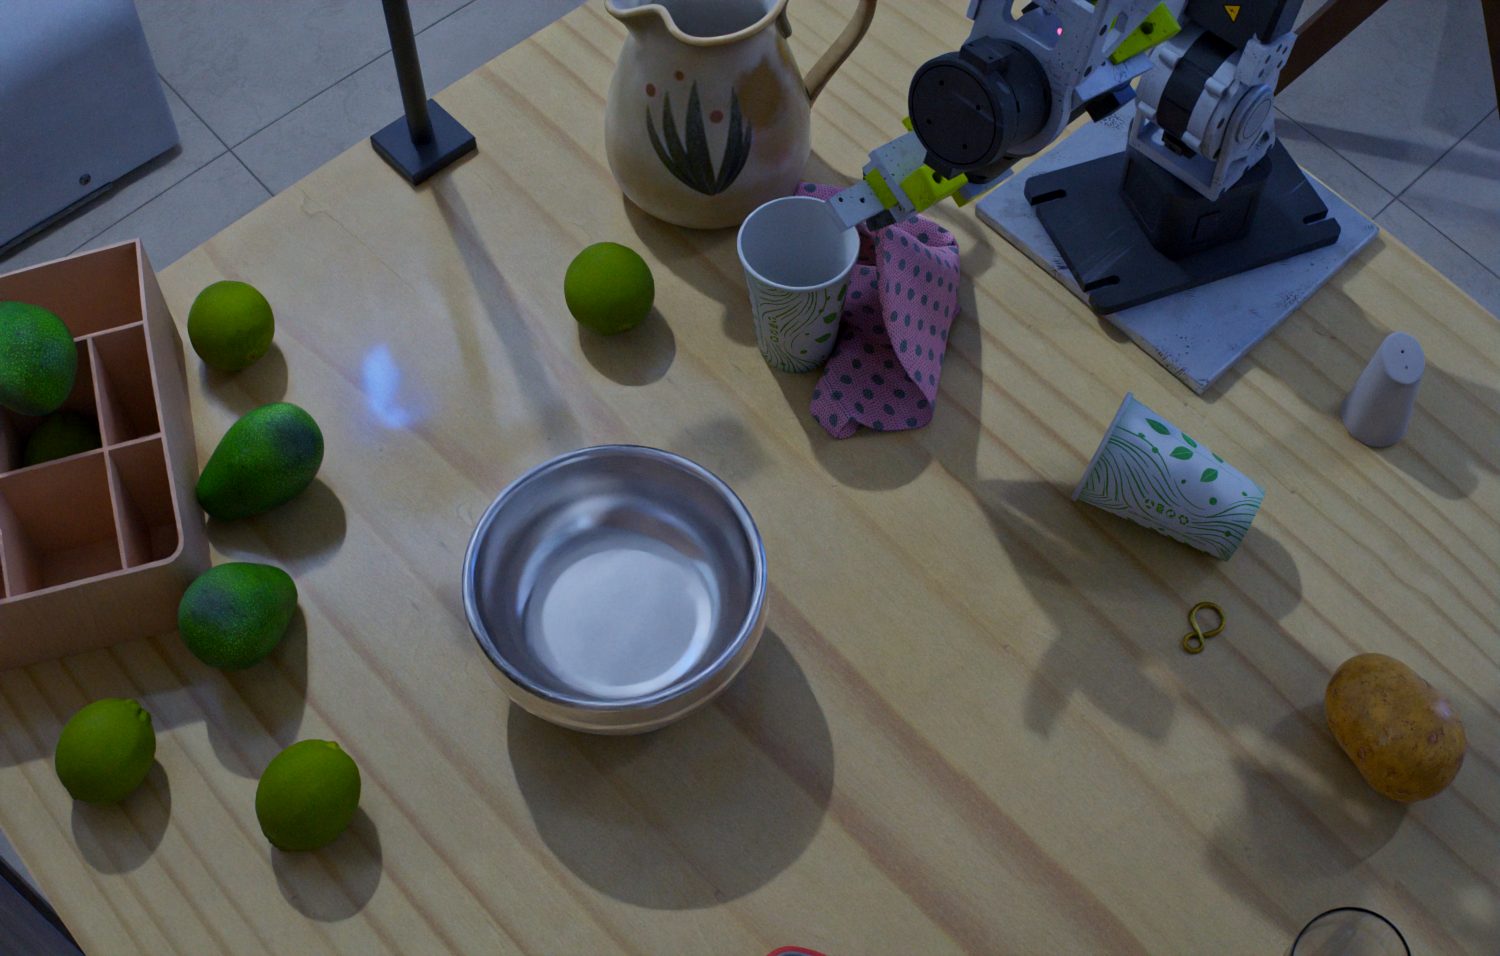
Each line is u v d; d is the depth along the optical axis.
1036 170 1.343
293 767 1.036
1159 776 1.091
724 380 1.256
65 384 1.092
